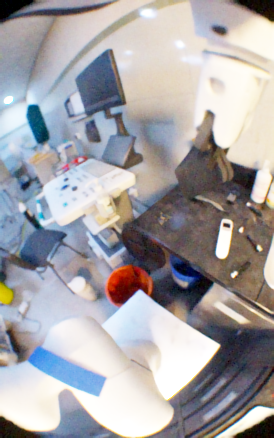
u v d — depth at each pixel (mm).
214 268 378
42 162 1736
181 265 1238
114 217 1011
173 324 419
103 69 422
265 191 461
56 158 1856
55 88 1284
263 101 295
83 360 115
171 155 889
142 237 802
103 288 1259
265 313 244
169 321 430
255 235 411
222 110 96
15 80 1329
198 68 380
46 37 532
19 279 1452
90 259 1400
